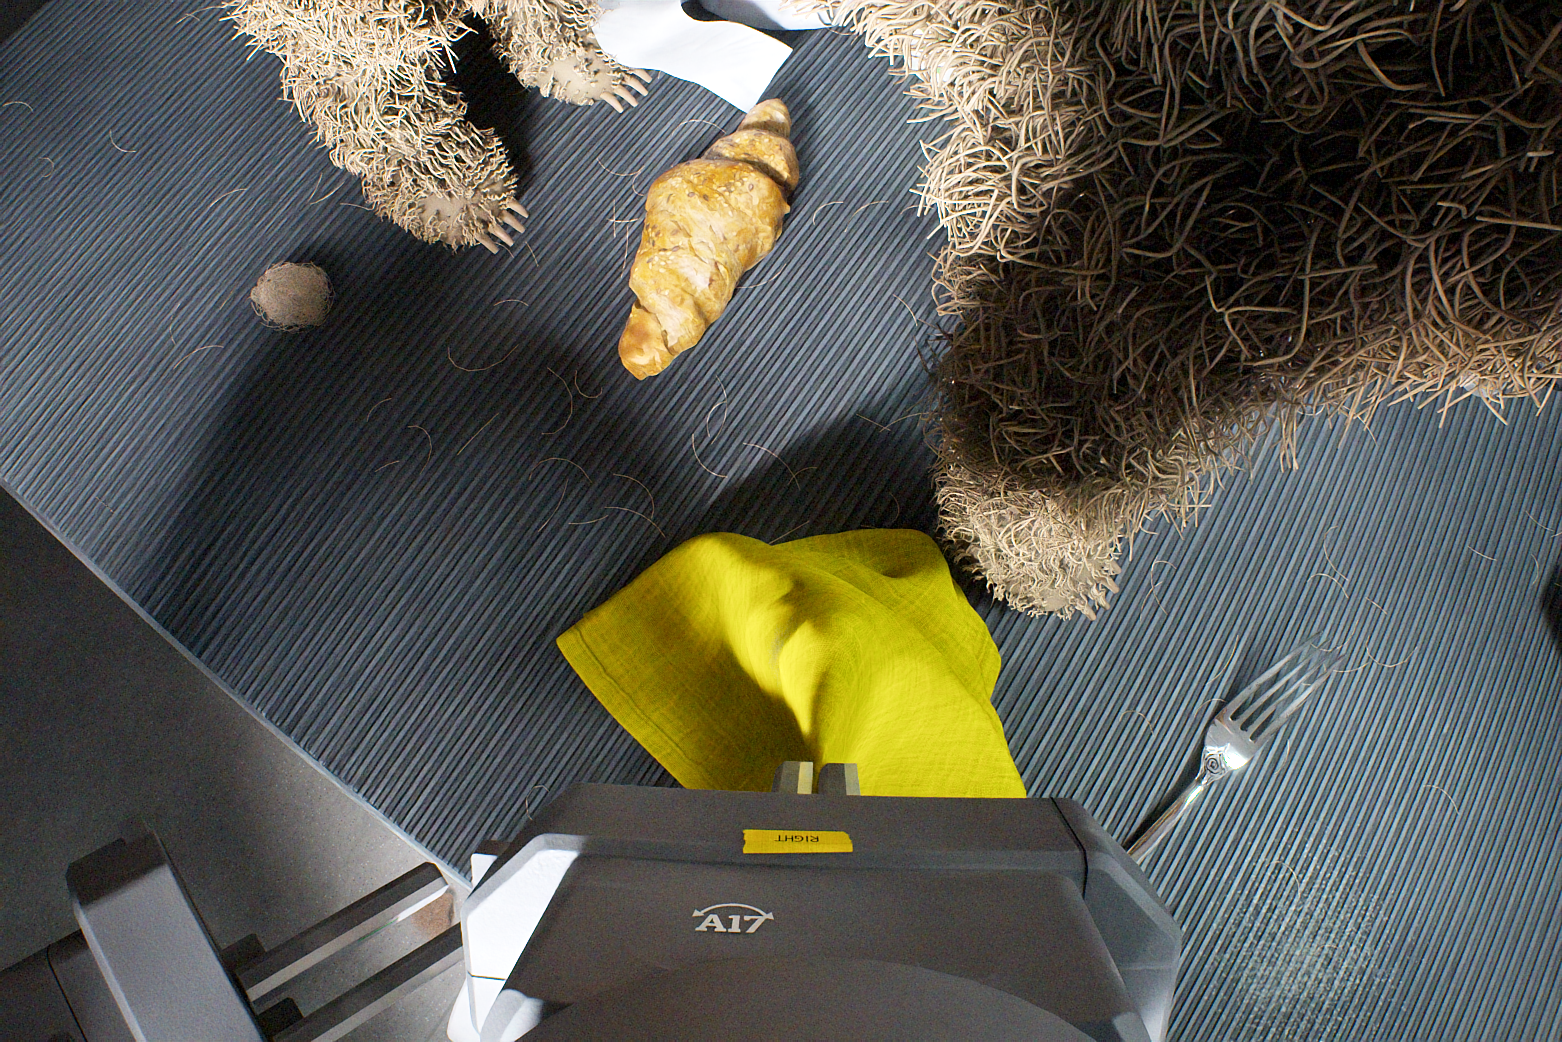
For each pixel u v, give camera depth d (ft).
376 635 1.352
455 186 1.423
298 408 1.453
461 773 1.300
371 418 1.450
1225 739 1.331
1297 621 1.391
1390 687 1.363
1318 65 0.351
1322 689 1.361
